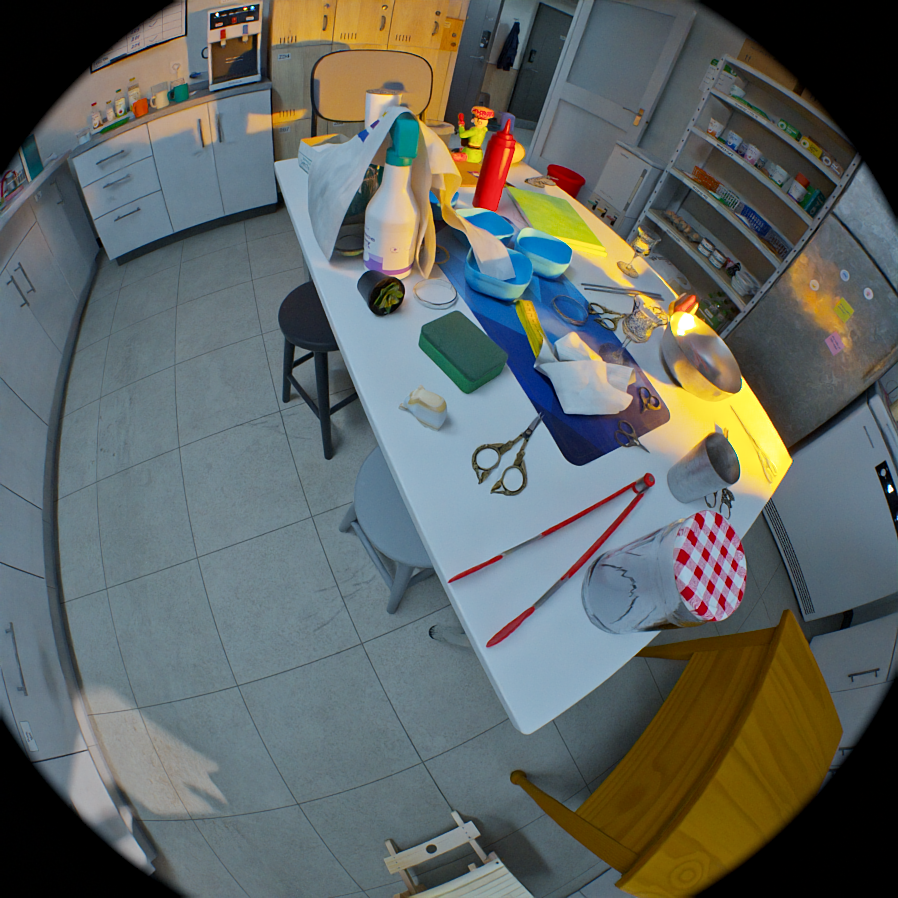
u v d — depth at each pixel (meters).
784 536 1.215
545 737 0.834
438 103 1.847
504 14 2.124
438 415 0.363
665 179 1.447
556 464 0.396
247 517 1.004
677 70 1.072
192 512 0.971
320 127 1.473
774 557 1.259
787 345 1.012
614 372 0.431
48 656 0.489
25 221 0.557
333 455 1.148
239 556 0.946
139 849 0.291
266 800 0.613
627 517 0.380
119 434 1.022
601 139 1.858
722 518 0.222
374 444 1.191
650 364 0.515
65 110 0.544
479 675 0.909
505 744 0.814
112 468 0.961
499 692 0.283
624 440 0.427
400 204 0.389
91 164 0.795
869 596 0.693
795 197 0.831
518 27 2.291
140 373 1.151
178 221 1.416
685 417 0.477
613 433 0.429
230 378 1.212
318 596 0.943
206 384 1.183
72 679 0.578
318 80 0.718
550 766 0.786
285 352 0.973
